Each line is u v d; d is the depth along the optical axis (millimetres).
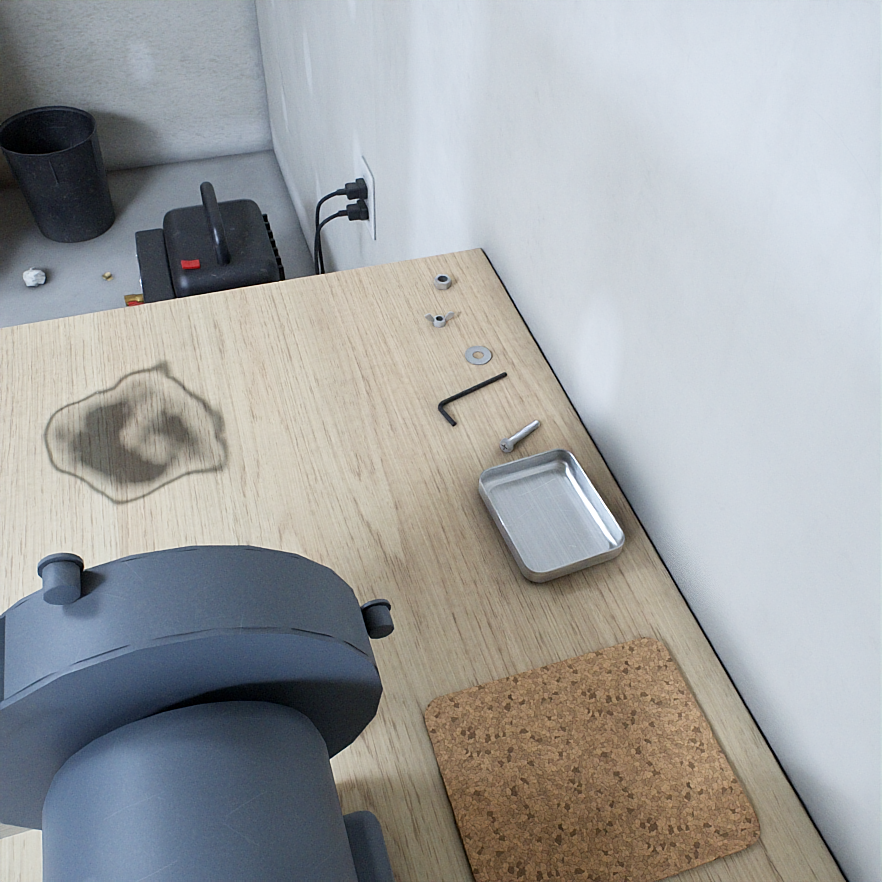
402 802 498
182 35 2257
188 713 333
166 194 2396
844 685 447
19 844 476
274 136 2470
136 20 2196
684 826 490
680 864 477
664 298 540
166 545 611
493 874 470
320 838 326
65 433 678
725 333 483
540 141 672
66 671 310
